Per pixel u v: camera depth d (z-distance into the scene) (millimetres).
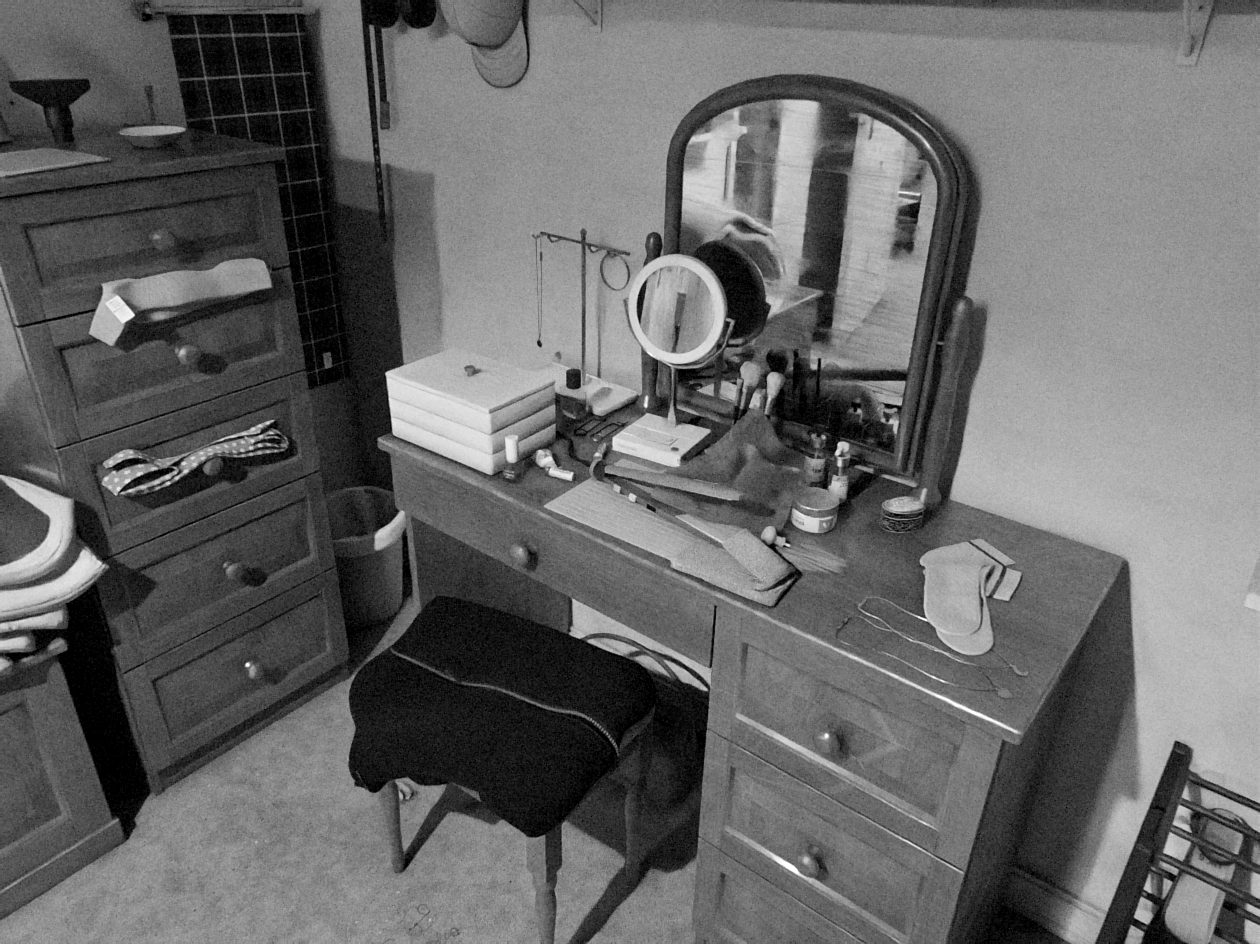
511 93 1734
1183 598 1283
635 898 1653
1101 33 1111
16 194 1308
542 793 1224
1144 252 1164
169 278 1510
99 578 1587
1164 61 1081
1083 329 1241
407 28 1847
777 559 1213
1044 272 1247
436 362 1576
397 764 1314
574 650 1467
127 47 1775
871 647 1103
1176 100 1087
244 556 1806
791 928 1364
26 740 1544
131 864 1698
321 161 2102
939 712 1051
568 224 1760
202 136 1685
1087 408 1274
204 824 1780
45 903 1624
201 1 1855
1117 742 1422
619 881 1684
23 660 1478
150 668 1718
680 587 1234
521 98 1723
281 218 1648
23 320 1372
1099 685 1407
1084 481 1312
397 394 1534
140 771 1841
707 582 1217
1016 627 1143
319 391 2364
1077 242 1208
